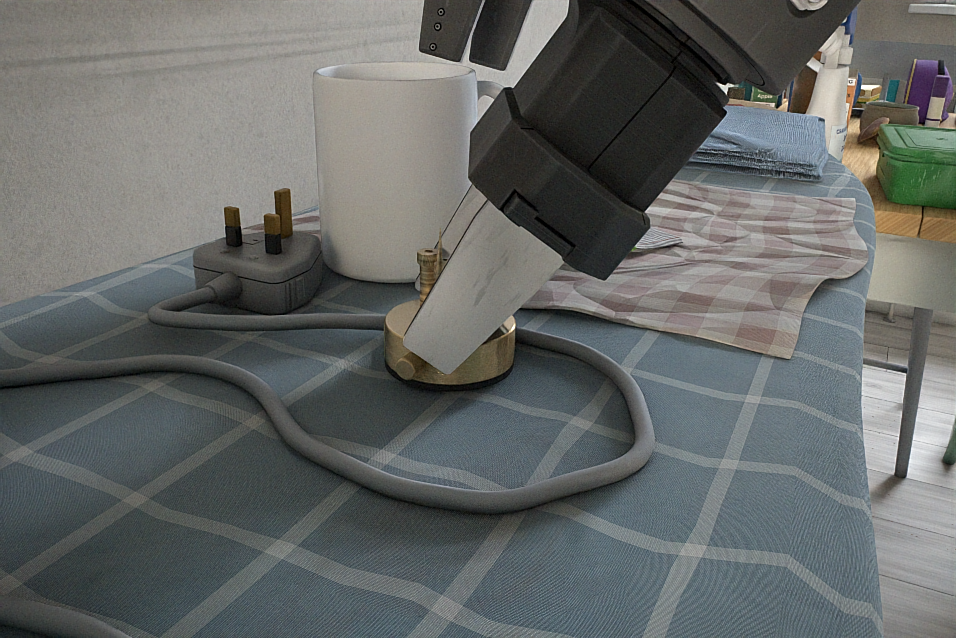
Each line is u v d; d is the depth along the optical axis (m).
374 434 0.282
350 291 0.405
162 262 0.436
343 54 0.650
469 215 0.336
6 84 0.410
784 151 0.697
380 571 0.218
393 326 0.316
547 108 0.255
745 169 0.685
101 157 0.468
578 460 0.271
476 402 0.305
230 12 0.535
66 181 0.451
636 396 0.299
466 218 0.337
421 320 0.288
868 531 0.246
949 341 2.591
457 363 0.294
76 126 0.450
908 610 1.473
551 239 0.247
